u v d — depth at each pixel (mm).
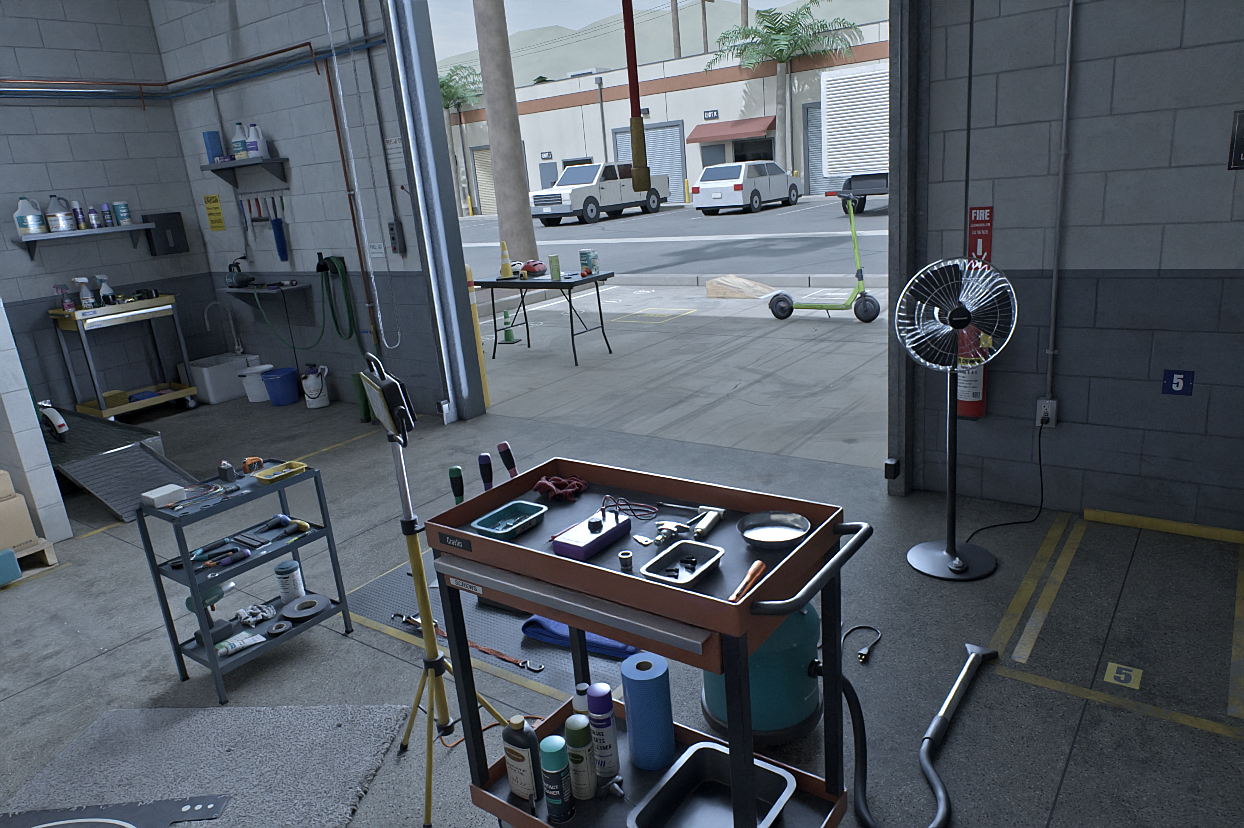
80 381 6632
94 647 3220
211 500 2762
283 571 3114
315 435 5821
